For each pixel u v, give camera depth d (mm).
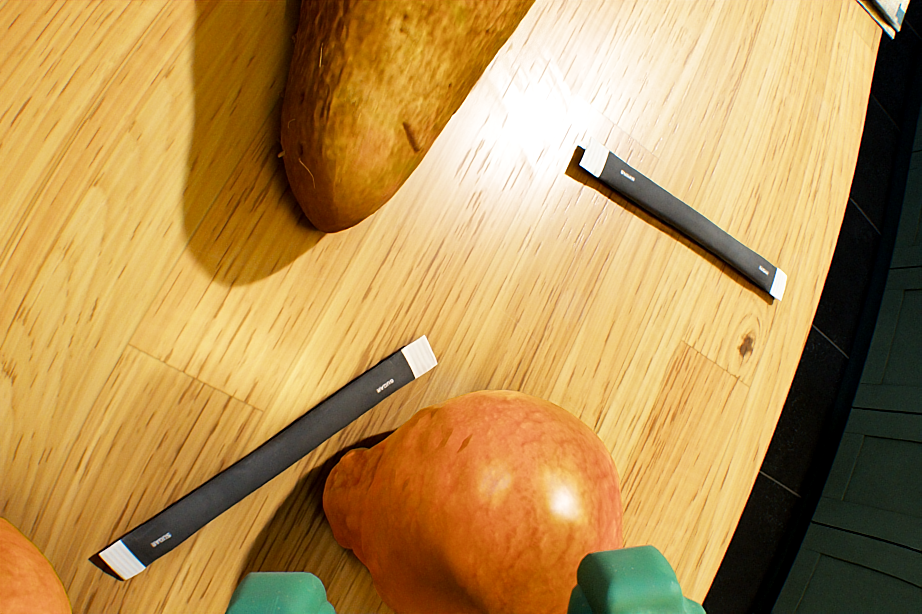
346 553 186
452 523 136
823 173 273
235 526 175
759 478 1434
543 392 213
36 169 157
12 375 153
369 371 185
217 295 175
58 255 159
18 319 155
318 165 148
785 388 258
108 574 160
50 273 158
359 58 145
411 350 189
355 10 145
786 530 1472
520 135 213
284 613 95
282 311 182
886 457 1270
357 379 184
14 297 154
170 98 172
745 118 254
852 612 1146
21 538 129
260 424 178
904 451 1235
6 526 128
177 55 172
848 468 1345
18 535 129
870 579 1151
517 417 150
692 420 238
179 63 173
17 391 154
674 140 239
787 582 1322
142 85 169
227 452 175
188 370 171
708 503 240
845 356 1571
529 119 215
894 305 1443
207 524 172
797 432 1488
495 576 132
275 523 179
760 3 263
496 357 207
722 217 247
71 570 156
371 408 187
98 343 163
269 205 181
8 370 153
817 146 272
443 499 139
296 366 183
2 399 152
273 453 173
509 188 211
